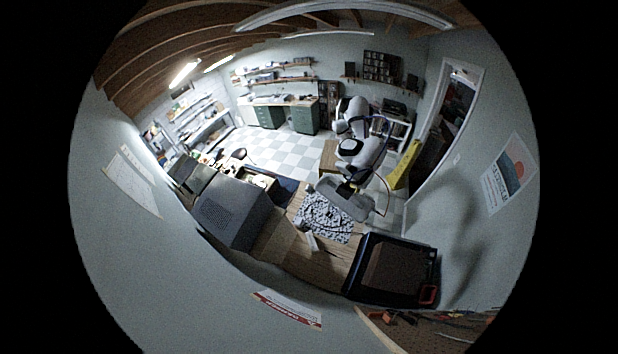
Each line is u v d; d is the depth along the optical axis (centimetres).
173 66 74.7
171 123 218.6
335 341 11.8
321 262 73.0
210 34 55.6
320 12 69.8
